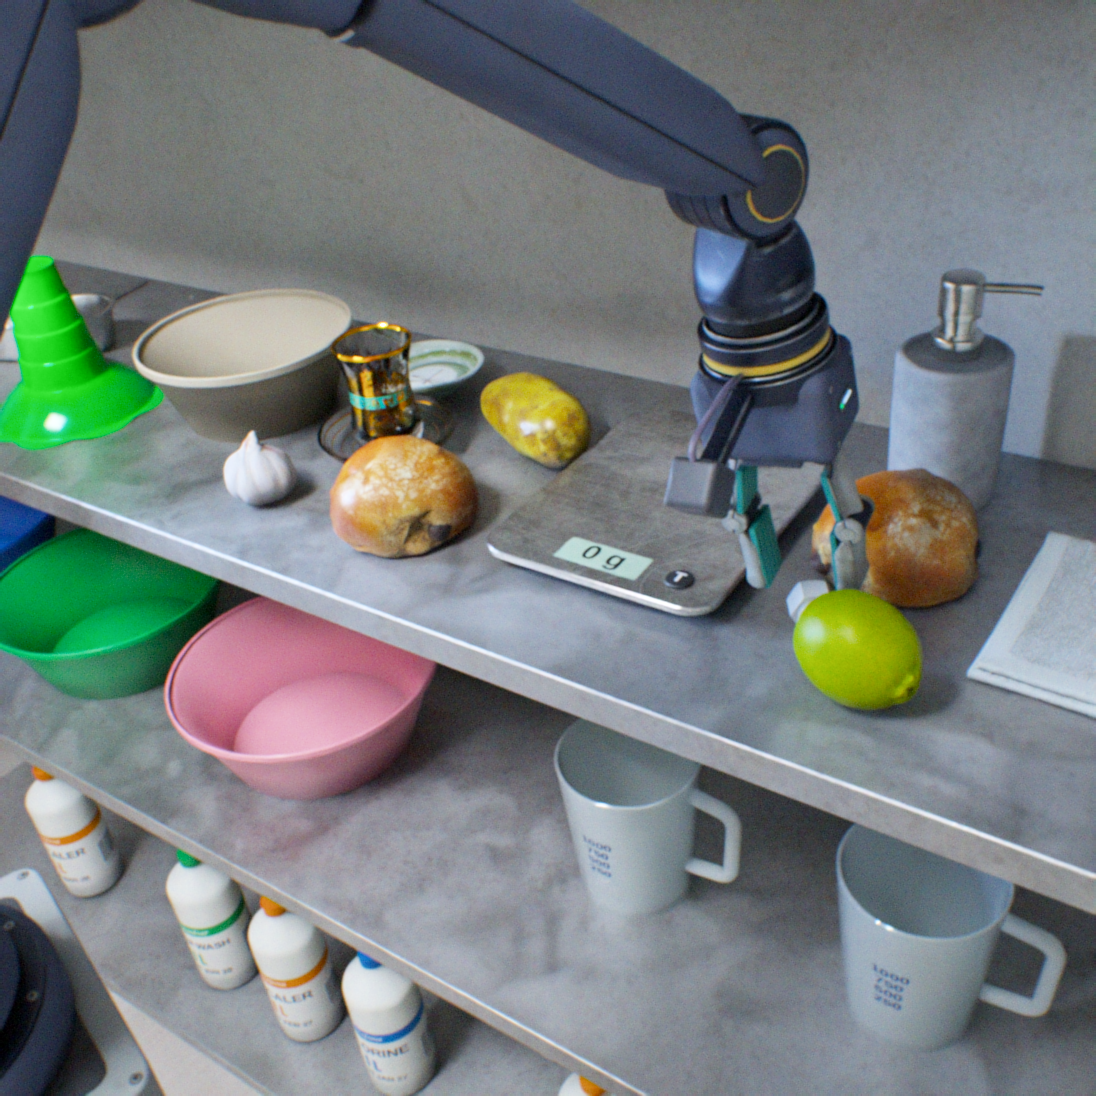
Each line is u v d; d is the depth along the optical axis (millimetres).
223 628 1266
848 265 828
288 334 1041
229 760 1119
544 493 808
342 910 1050
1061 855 537
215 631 1259
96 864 1681
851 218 809
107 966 1603
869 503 623
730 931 994
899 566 674
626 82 440
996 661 634
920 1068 878
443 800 1151
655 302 938
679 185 477
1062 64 687
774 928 992
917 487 688
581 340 1002
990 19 696
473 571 770
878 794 577
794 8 757
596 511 783
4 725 1308
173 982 1572
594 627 708
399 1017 1324
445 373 1006
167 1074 1570
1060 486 789
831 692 610
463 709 1259
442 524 785
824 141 791
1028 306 772
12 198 337
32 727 1300
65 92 334
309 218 1112
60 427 983
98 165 1252
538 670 680
